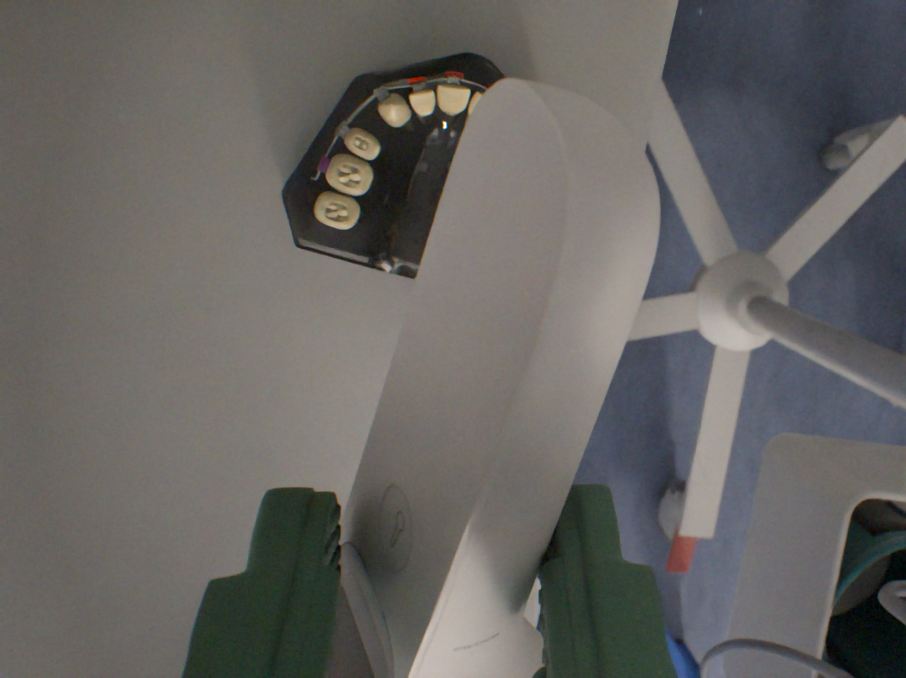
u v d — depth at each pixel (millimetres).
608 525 178
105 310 300
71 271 296
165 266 302
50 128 289
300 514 169
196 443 313
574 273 135
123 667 319
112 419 306
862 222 1336
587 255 134
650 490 1323
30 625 310
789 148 1291
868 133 1222
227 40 296
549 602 161
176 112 296
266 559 160
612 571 166
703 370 1313
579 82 324
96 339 301
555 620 157
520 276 141
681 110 1244
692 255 1281
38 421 301
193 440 312
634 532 1328
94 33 287
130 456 309
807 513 584
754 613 642
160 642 321
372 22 305
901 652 647
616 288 140
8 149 287
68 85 288
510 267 143
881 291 1362
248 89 299
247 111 300
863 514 629
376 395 324
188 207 301
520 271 141
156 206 299
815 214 1174
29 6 282
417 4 307
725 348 1172
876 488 547
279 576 156
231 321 309
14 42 283
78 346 300
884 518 623
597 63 324
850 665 635
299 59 301
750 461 1355
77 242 295
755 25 1251
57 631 312
